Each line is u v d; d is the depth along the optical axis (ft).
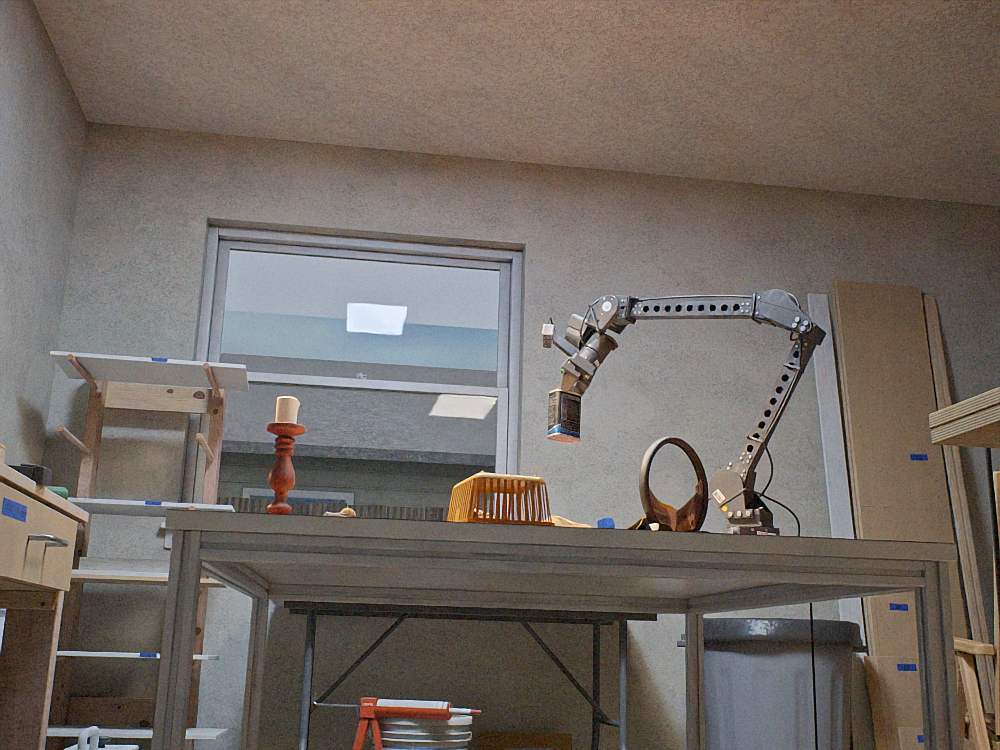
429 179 13.919
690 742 8.856
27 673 6.415
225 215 13.404
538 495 5.363
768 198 14.577
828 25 10.947
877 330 14.128
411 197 13.823
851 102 12.427
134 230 13.189
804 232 14.535
